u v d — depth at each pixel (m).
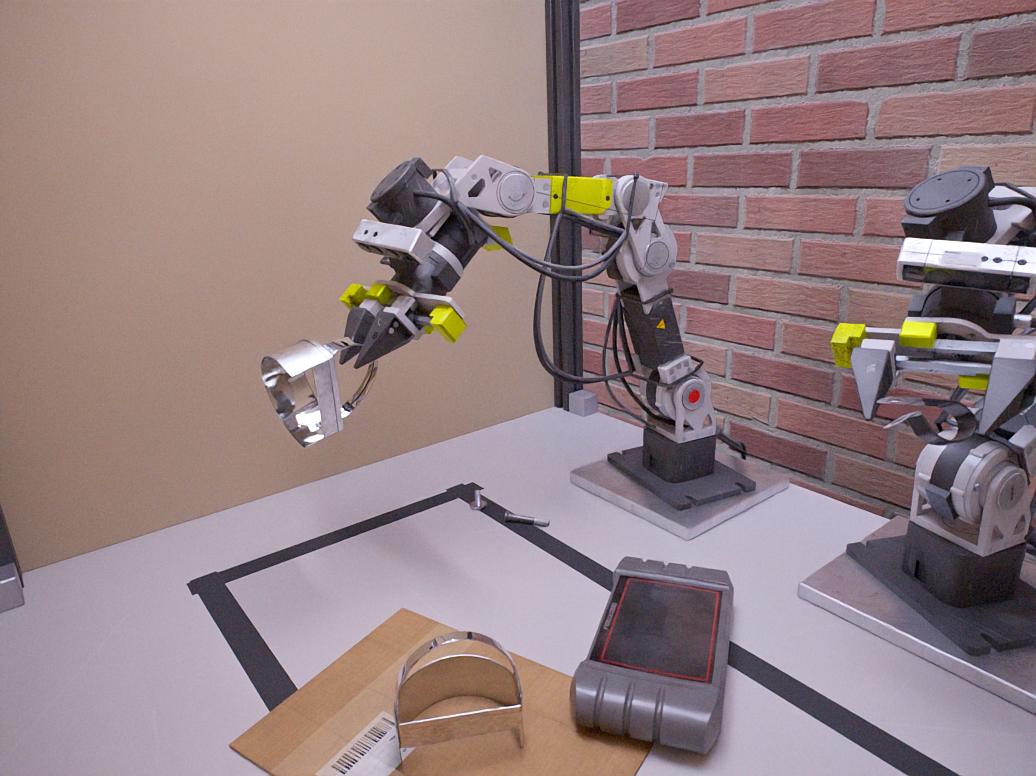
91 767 0.558
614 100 1.478
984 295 0.544
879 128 1.085
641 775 0.533
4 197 0.740
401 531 0.894
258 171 0.891
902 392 1.151
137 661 0.676
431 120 1.023
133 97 0.790
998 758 0.536
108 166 0.791
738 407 1.413
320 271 0.972
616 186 0.782
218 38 0.829
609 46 1.455
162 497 0.911
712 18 1.260
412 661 0.528
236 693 0.630
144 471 0.890
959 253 0.515
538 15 1.093
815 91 1.148
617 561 0.811
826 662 0.641
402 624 0.710
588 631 0.695
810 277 1.229
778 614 0.709
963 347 0.527
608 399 1.708
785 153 1.212
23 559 0.829
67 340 0.805
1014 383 0.479
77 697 0.633
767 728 0.571
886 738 0.557
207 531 0.911
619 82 1.457
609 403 1.708
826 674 0.627
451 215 0.732
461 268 0.732
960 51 0.979
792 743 0.556
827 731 0.566
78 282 0.799
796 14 1.143
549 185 0.747
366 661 0.660
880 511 1.229
